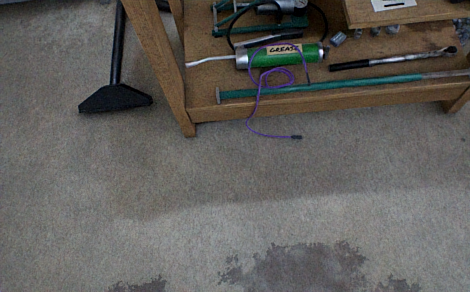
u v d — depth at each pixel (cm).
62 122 133.2
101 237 115.4
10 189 124.2
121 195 120.4
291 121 126.5
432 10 79.4
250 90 106.0
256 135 125.4
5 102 138.5
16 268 113.5
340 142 122.1
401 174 116.3
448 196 112.4
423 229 109.1
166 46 90.0
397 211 111.8
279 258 108.9
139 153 126.0
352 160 119.3
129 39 146.2
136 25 76.0
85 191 121.9
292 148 122.5
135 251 112.8
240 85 110.5
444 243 107.2
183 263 110.4
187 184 120.2
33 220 119.2
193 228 114.3
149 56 85.4
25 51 147.7
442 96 113.1
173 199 118.5
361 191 115.1
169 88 98.2
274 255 109.3
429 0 80.5
